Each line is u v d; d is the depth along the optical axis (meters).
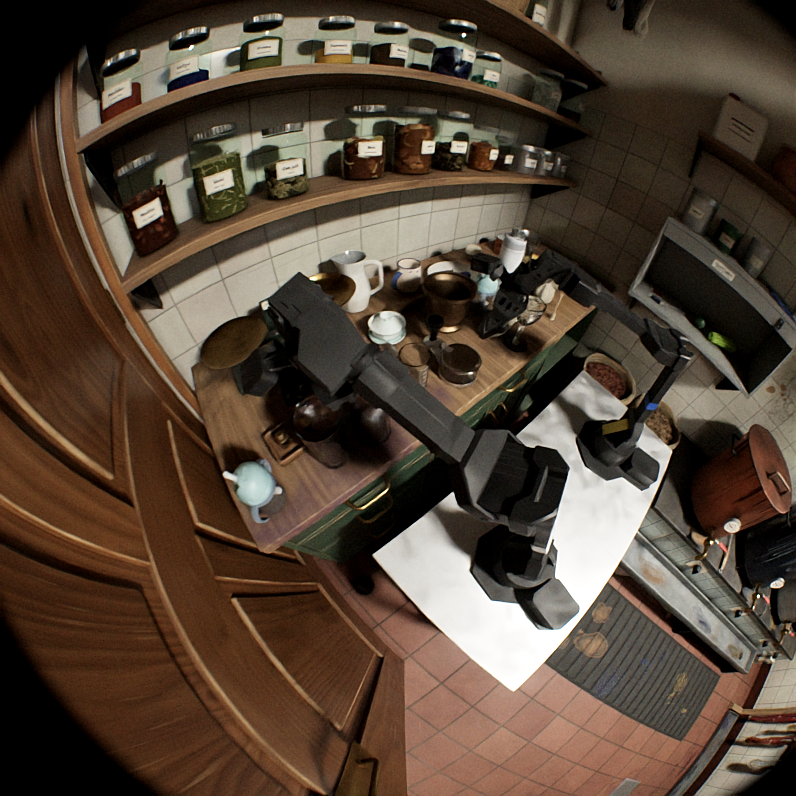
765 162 0.351
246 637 0.260
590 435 0.821
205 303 0.582
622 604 1.057
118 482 0.213
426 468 0.898
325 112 0.450
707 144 0.451
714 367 0.981
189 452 0.536
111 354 0.299
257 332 0.571
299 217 0.635
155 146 0.225
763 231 0.526
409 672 0.833
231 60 0.191
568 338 1.516
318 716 0.220
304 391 0.600
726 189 0.565
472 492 0.275
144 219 0.251
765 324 0.683
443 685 0.805
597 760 0.430
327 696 0.287
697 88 0.359
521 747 0.569
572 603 0.485
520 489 0.287
